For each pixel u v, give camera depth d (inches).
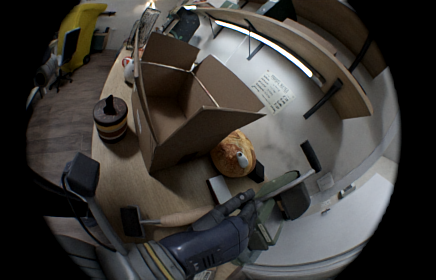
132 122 9.77
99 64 40.69
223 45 24.21
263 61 17.87
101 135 5.97
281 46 11.12
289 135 16.46
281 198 10.24
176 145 6.25
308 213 43.01
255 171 15.14
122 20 37.56
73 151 16.71
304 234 24.59
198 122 3.69
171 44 8.94
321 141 12.12
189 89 14.02
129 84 12.10
